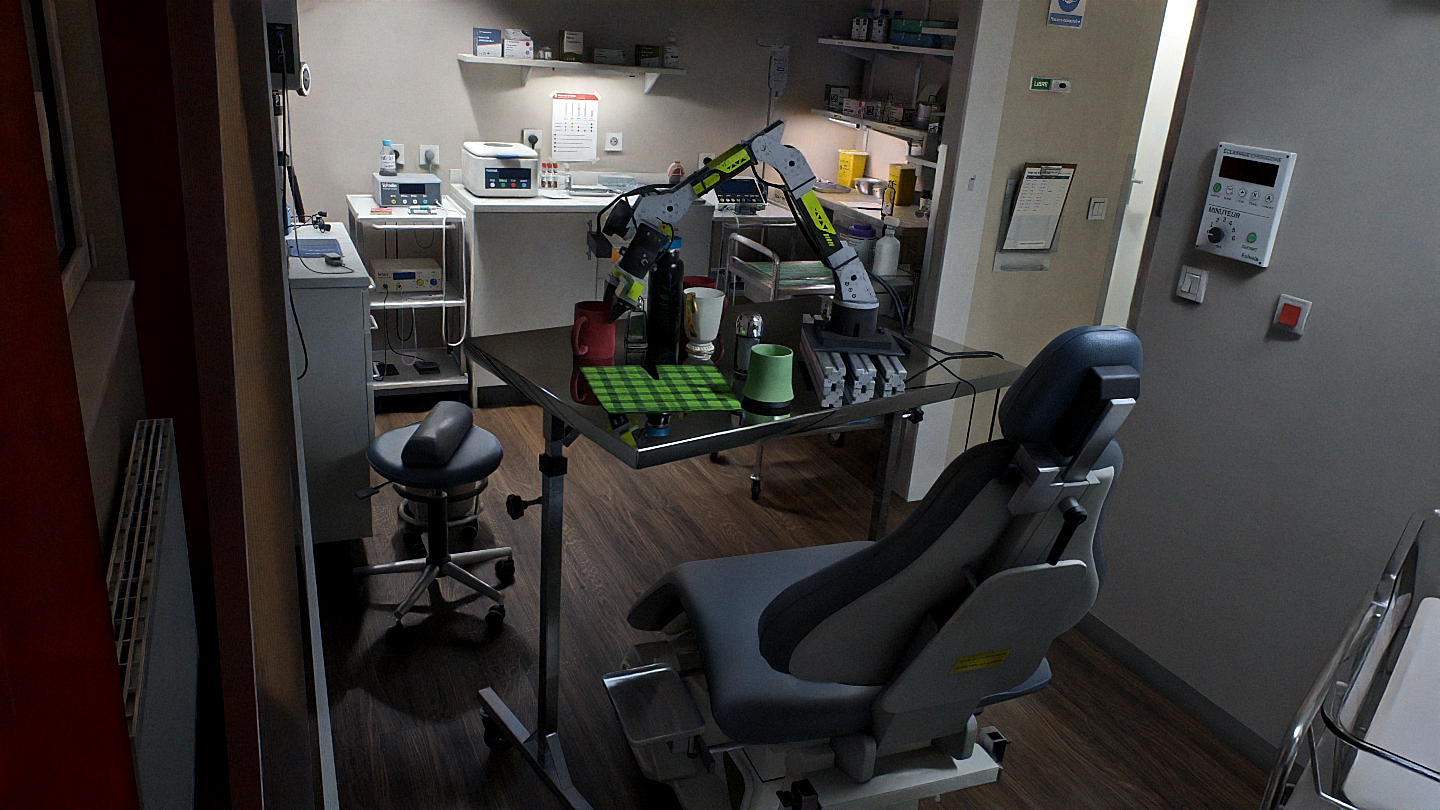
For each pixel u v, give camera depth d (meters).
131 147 2.382
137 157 2.394
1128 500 2.879
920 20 4.295
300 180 4.270
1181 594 2.736
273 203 0.803
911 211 4.661
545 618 2.012
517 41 4.317
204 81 0.712
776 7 4.870
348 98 4.239
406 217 4.041
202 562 2.779
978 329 3.748
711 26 4.771
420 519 3.261
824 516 3.697
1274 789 1.352
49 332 0.658
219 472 0.836
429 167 4.440
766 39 4.904
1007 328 3.805
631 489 3.782
